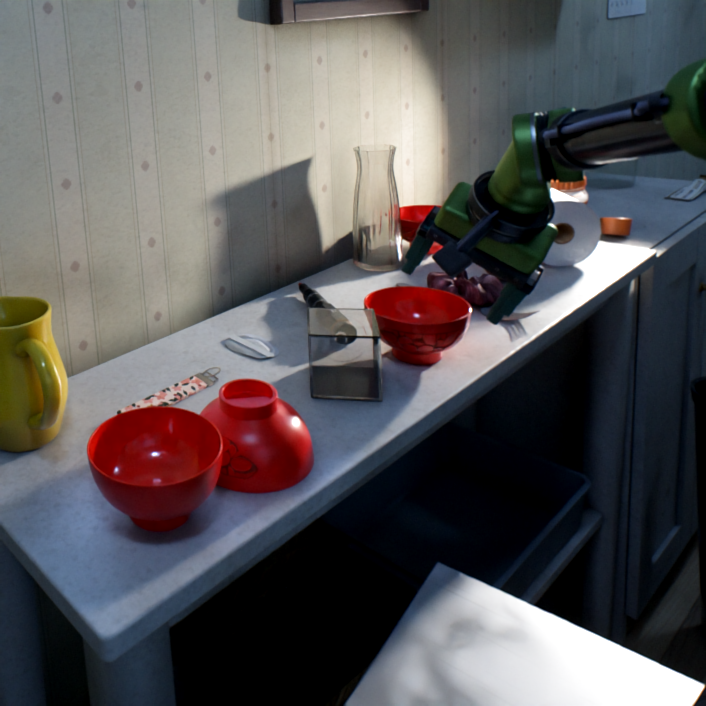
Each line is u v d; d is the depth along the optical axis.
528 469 1.226
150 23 0.920
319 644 0.978
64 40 0.843
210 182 1.012
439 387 0.764
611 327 1.116
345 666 0.941
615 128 0.450
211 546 0.559
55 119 0.845
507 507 1.215
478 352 0.833
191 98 0.975
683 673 1.227
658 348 1.185
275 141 1.088
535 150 0.551
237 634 0.966
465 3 1.392
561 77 1.689
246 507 0.601
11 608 0.761
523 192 0.583
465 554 1.119
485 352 0.832
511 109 1.549
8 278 0.826
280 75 1.082
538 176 0.559
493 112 1.501
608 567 1.192
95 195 0.891
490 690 0.596
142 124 0.927
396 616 0.919
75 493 0.642
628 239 1.226
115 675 0.528
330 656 0.958
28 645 0.780
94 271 0.901
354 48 1.188
